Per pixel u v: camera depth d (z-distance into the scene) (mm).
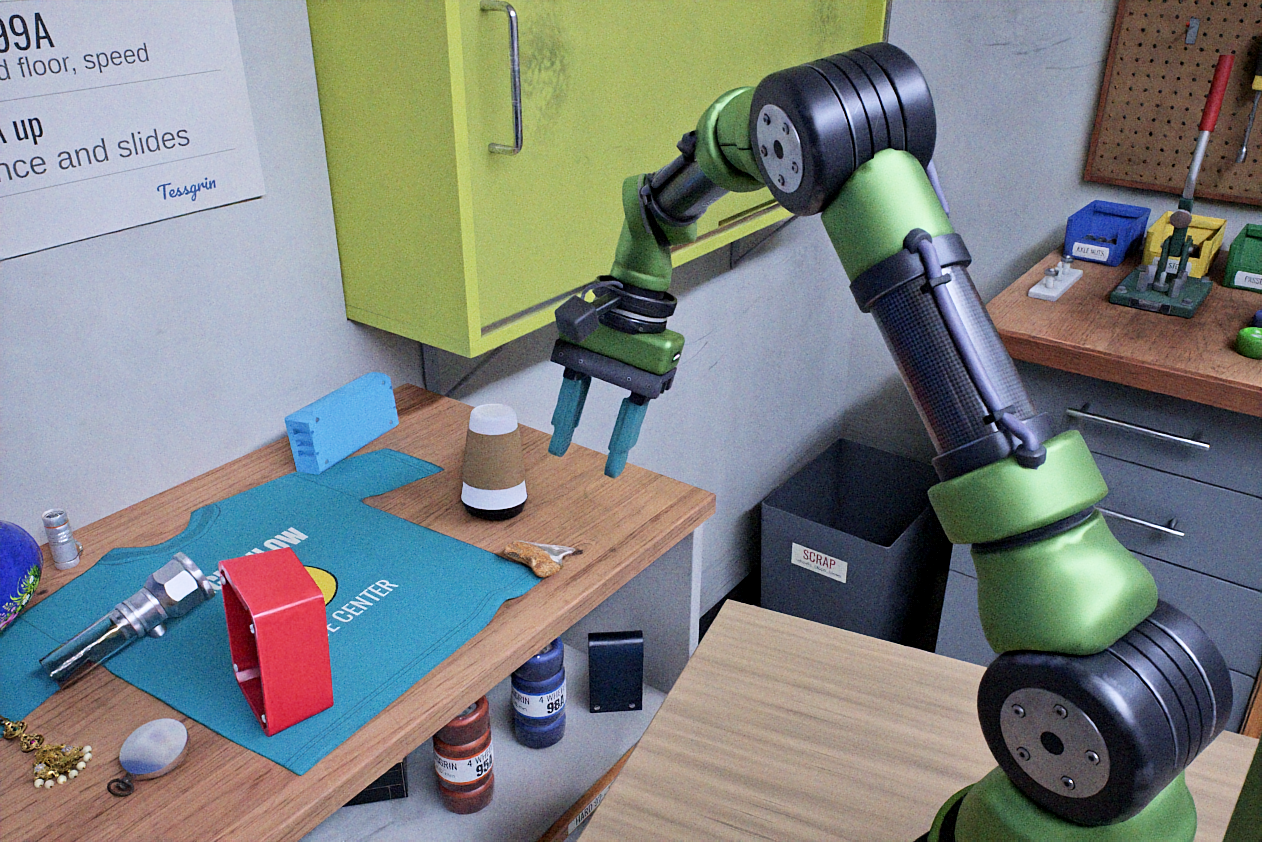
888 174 502
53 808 715
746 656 853
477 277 1120
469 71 1030
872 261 504
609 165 1252
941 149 2215
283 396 1192
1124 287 1695
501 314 1168
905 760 752
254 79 1054
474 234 1098
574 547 1005
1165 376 1473
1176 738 455
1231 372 1460
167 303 1044
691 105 1358
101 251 976
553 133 1155
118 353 1017
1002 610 482
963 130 2173
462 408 1274
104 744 769
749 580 2400
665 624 1184
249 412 1160
